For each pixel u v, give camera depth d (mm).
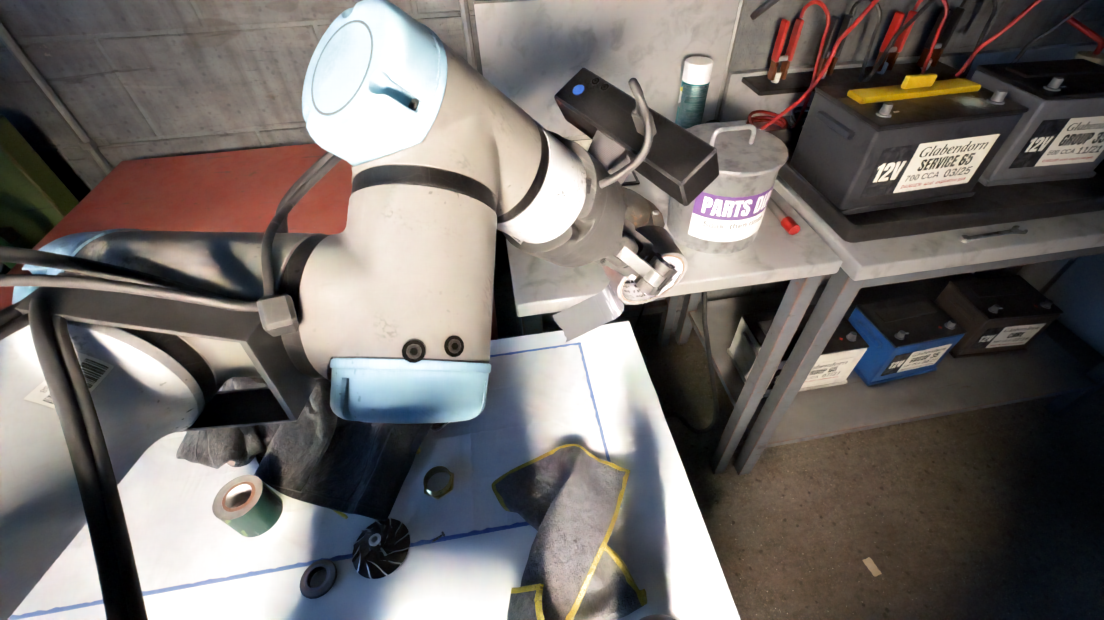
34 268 179
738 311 1667
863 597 1196
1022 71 919
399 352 167
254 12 911
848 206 896
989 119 821
